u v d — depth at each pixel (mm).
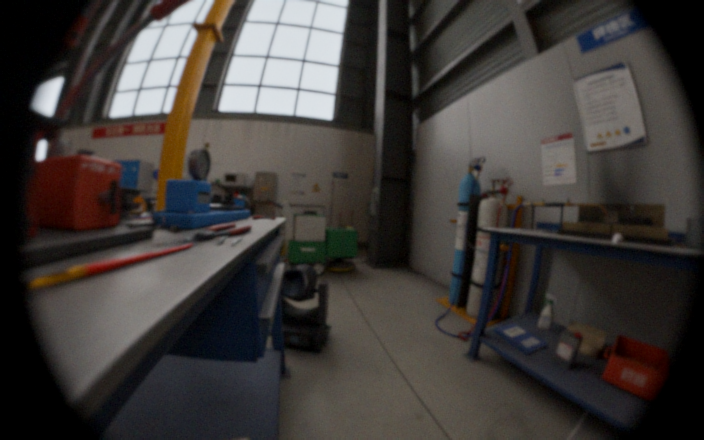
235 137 3820
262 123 3984
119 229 146
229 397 495
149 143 3128
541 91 1132
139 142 3026
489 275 988
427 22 2866
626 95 529
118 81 2907
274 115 4669
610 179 731
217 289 203
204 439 303
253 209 3995
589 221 587
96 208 119
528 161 1346
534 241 755
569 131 975
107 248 114
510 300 1442
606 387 353
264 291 473
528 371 644
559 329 887
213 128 3638
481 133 1838
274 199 3859
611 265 709
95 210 117
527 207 1369
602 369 452
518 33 1195
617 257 395
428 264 2706
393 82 3283
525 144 1360
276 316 831
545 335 866
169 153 1096
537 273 1166
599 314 724
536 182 1285
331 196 4560
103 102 2828
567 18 804
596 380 414
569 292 961
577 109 883
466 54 1918
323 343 1087
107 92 2726
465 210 1734
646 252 295
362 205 4795
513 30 1357
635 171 571
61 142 90
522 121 1359
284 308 1185
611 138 688
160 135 3212
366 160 4770
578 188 953
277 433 406
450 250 2297
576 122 910
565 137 1010
